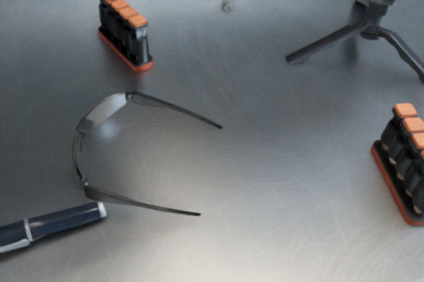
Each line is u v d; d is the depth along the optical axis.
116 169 0.499
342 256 0.440
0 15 0.681
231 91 0.589
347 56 0.646
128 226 0.453
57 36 0.652
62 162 0.503
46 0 0.711
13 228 0.423
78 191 0.478
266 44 0.657
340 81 0.610
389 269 0.433
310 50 0.620
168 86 0.591
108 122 0.545
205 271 0.425
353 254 0.442
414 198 0.453
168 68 0.614
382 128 0.555
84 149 0.502
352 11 0.722
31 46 0.635
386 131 0.497
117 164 0.504
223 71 0.615
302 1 0.736
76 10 0.696
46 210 0.462
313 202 0.480
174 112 0.560
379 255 0.442
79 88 0.582
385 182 0.501
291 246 0.445
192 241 0.445
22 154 0.508
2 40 0.641
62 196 0.474
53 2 0.708
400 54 0.606
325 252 0.442
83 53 0.629
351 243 0.450
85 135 0.494
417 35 0.686
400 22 0.707
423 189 0.438
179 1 0.723
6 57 0.617
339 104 0.580
